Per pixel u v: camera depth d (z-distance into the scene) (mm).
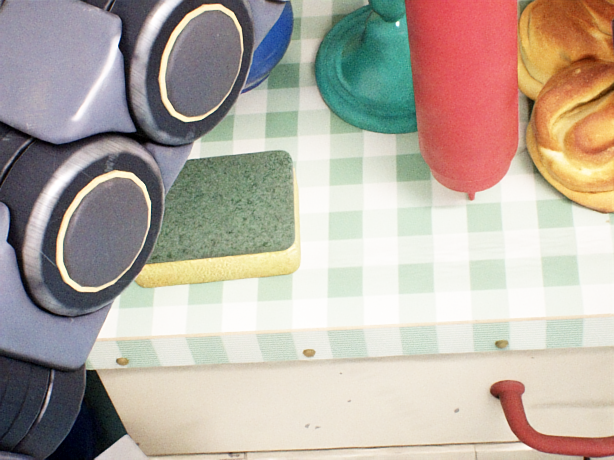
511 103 715
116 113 397
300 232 808
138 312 791
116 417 1743
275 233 770
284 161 797
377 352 787
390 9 806
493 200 803
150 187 413
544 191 802
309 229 808
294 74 875
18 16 411
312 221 811
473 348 782
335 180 825
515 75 705
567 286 766
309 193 822
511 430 837
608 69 786
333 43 873
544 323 759
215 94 418
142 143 418
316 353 789
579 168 775
